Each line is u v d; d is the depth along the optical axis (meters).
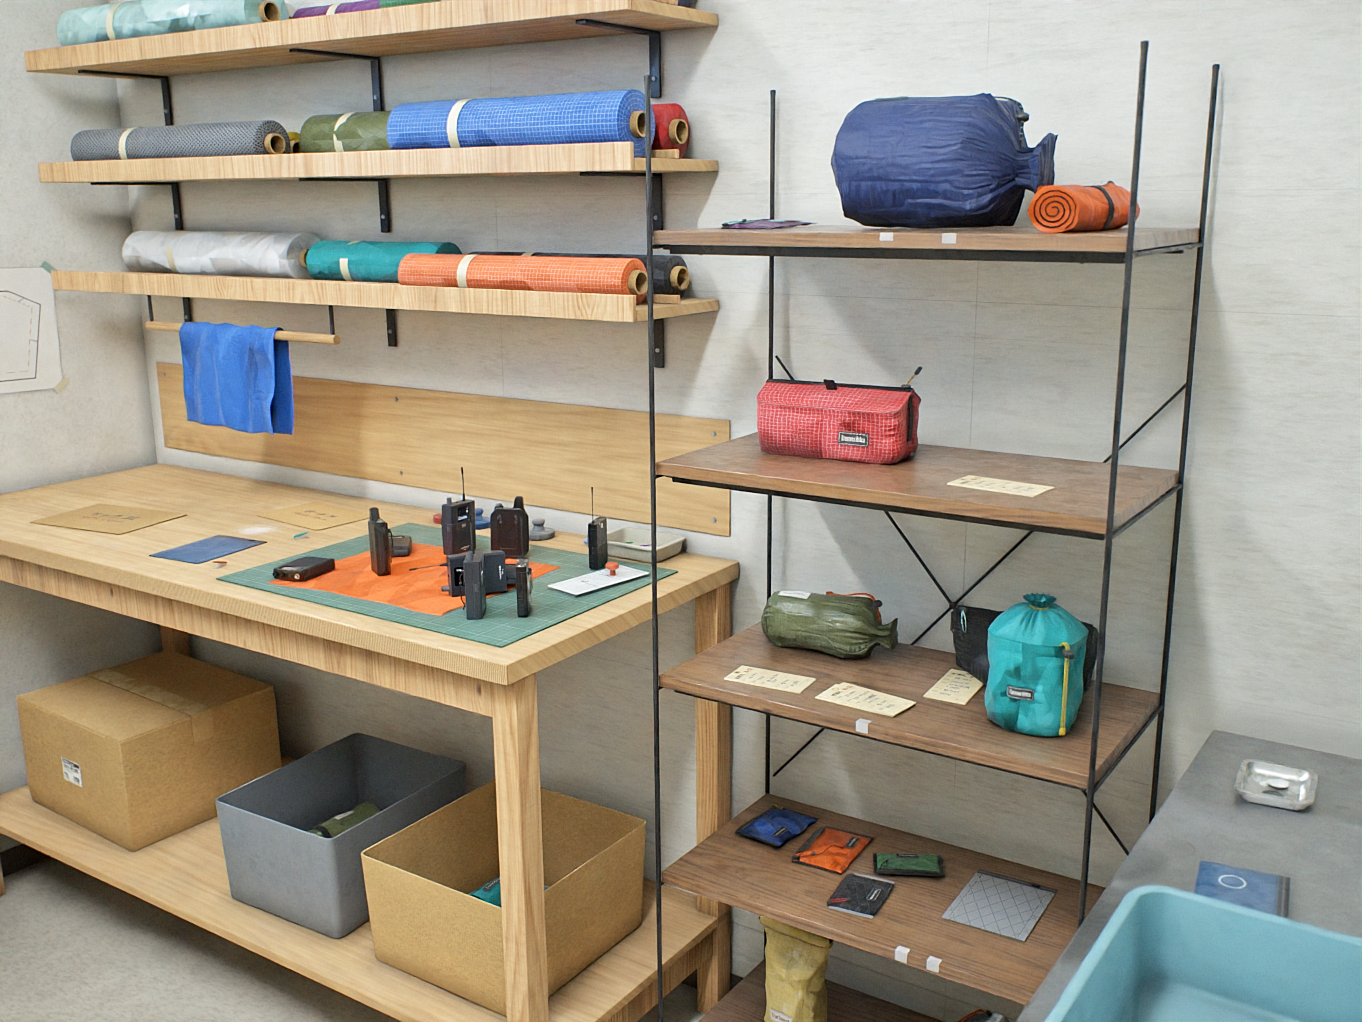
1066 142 1.785
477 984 2.078
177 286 2.538
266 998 2.465
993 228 1.731
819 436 1.847
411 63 2.411
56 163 2.676
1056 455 1.883
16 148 2.734
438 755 2.550
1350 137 1.596
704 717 2.264
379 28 2.112
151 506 2.657
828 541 2.123
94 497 2.741
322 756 2.589
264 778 2.467
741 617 2.251
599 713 2.480
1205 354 1.741
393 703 2.807
